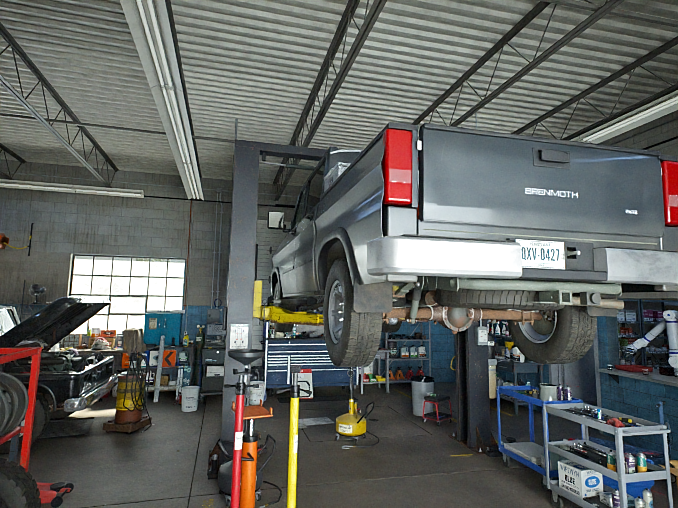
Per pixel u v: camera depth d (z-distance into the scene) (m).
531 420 5.376
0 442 2.798
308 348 8.816
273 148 5.597
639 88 5.534
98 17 4.325
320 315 4.648
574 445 4.248
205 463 5.075
